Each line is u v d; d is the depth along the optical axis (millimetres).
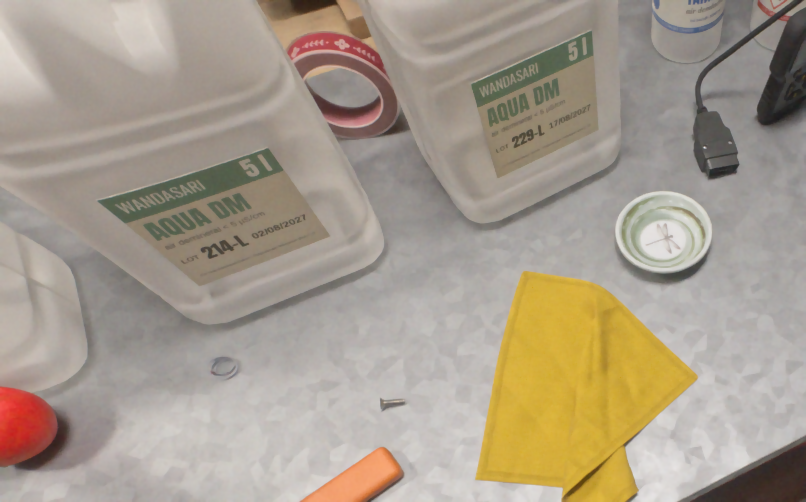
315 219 557
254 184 505
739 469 563
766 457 571
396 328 620
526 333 617
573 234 665
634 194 686
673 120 727
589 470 544
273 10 909
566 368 601
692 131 721
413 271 646
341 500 536
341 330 619
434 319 624
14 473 564
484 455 566
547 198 684
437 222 671
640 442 573
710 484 557
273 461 567
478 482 558
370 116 704
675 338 616
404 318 624
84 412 586
